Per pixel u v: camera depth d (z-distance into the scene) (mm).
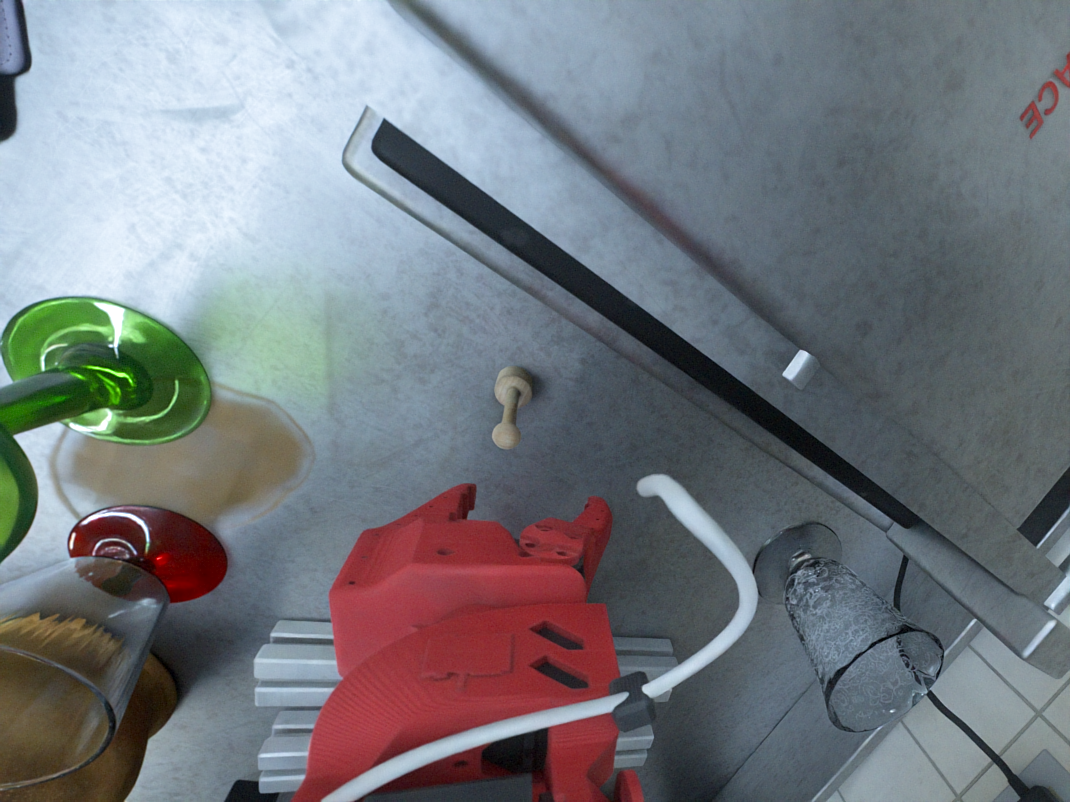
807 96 129
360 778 88
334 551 312
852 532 486
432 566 130
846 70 129
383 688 105
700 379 224
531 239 174
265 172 223
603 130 115
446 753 93
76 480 244
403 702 103
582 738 114
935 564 310
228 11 197
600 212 132
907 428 198
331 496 297
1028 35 143
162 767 329
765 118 127
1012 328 194
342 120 226
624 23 107
